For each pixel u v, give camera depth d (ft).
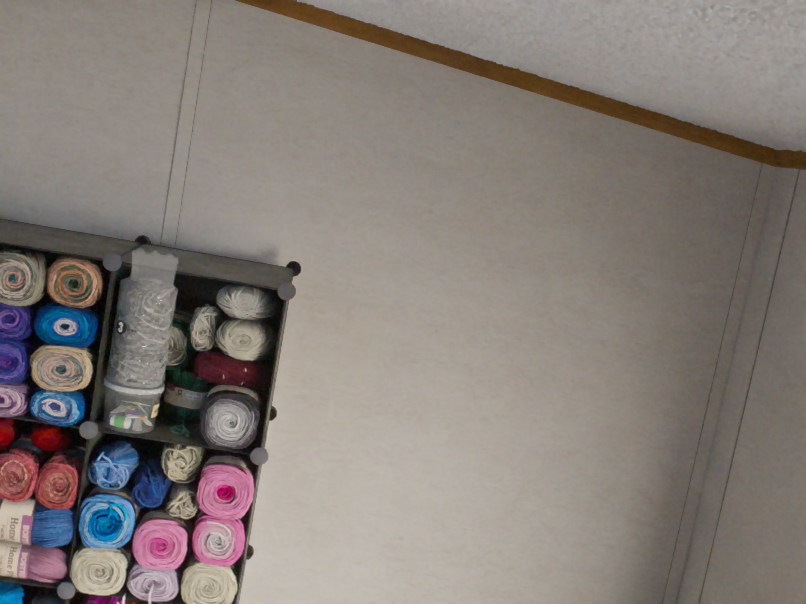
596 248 7.688
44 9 7.209
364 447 7.817
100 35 7.256
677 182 7.648
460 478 7.897
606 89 7.027
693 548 7.990
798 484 6.548
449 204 7.576
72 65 7.276
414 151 7.503
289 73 7.369
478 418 7.834
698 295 7.787
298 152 7.457
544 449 7.901
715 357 7.868
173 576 6.601
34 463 6.489
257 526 7.863
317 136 7.447
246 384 6.627
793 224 7.222
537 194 7.602
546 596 8.083
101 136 7.361
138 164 7.405
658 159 7.614
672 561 8.089
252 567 7.910
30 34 7.228
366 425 7.792
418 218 7.579
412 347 7.722
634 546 8.062
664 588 8.130
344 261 7.595
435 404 7.798
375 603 8.011
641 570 8.096
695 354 7.855
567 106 7.517
